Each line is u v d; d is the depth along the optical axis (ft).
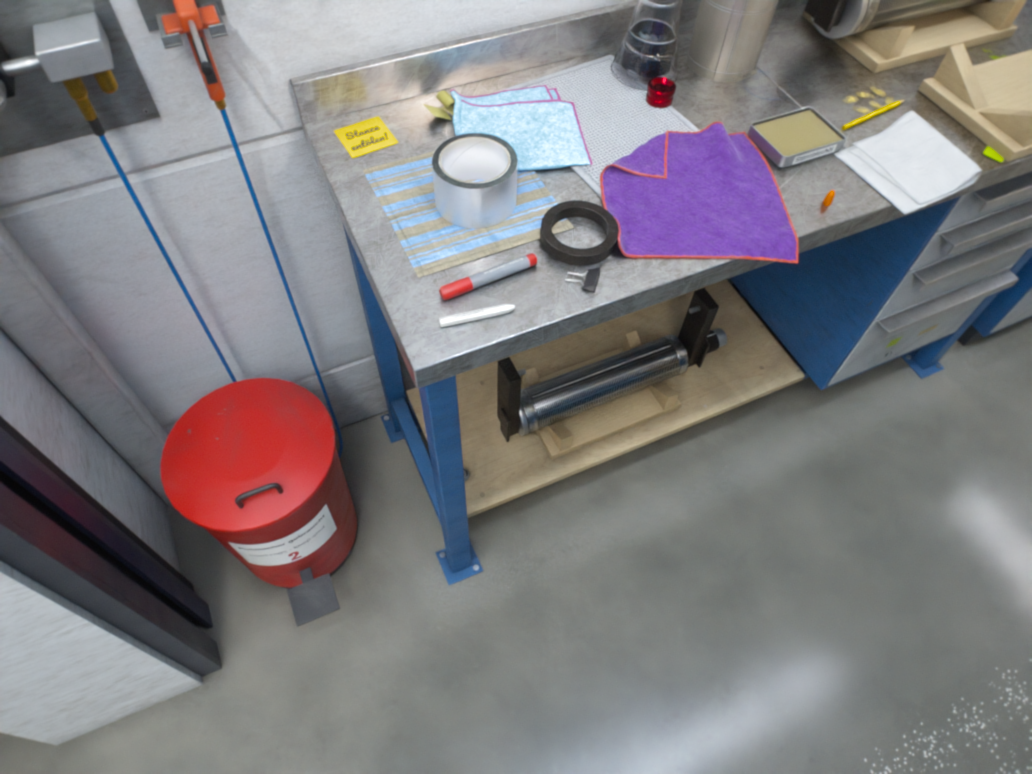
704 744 4.614
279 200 3.867
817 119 3.517
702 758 4.566
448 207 3.048
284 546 4.344
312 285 4.478
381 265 2.980
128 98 3.083
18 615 3.091
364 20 3.277
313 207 4.003
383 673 4.828
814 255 5.056
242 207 3.800
